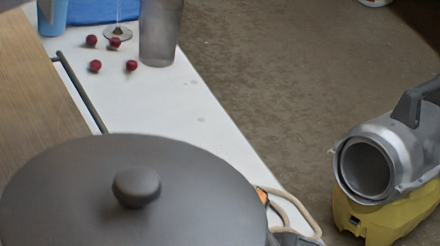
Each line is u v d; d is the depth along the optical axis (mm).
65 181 890
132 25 2089
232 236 866
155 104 1886
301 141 3388
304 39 3892
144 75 1955
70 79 1826
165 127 1835
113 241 837
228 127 1857
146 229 851
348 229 2995
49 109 1681
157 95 1909
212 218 876
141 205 852
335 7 4111
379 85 3705
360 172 2989
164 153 941
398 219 2928
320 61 3784
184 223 863
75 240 835
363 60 3824
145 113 1860
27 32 1853
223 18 3943
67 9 2100
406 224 2976
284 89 3614
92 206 866
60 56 1869
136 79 1941
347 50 3866
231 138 1832
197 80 1962
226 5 4023
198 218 871
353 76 3731
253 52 3779
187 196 891
